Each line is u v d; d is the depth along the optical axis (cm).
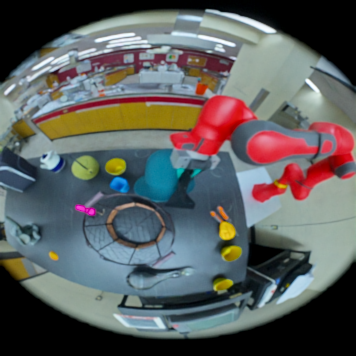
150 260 39.2
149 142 180.9
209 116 20.7
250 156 15.7
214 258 42.3
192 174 39.6
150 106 135.0
